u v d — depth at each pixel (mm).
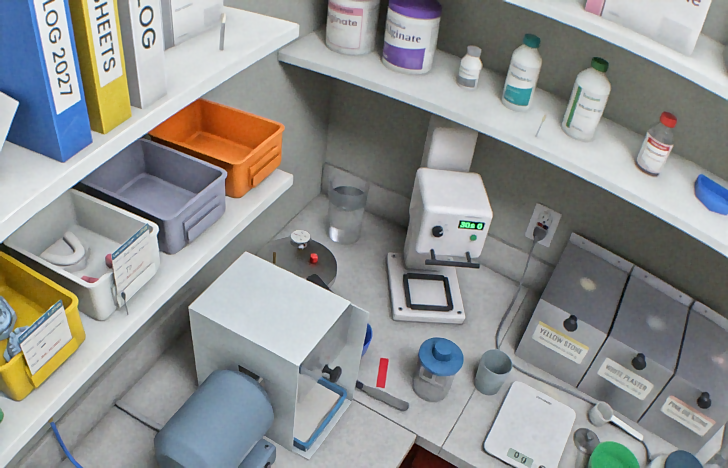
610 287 1374
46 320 745
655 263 1358
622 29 851
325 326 1170
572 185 1363
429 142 1320
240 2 1080
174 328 1488
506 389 1459
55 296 827
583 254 1432
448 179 1321
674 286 1364
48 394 809
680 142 1112
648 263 1372
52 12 503
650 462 1315
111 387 1377
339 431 1394
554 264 1557
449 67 1257
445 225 1297
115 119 659
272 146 1018
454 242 1334
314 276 1432
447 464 1443
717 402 1206
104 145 648
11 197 600
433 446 1388
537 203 1455
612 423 1410
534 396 1427
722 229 996
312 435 1367
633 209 1301
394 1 1126
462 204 1274
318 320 1178
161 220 893
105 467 1340
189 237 934
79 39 565
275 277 1237
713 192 1056
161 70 675
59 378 823
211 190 933
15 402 801
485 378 1406
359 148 1666
